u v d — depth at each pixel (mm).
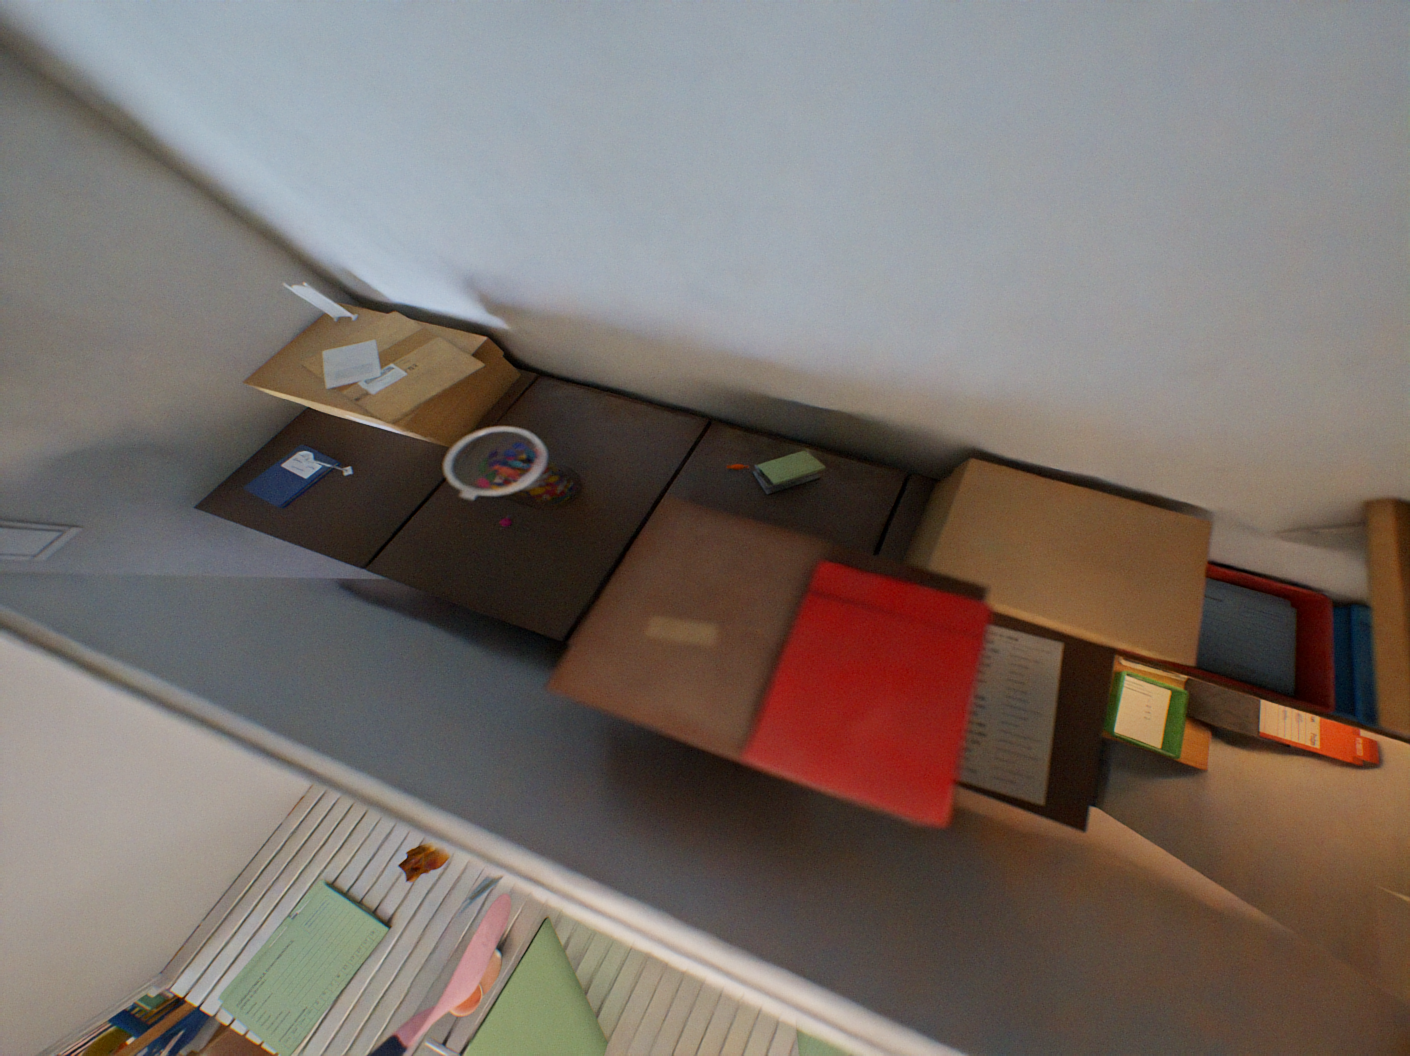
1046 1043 244
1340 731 753
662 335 509
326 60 291
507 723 404
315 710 328
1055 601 449
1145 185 216
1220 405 343
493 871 254
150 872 647
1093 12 166
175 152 454
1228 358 299
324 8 257
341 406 576
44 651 313
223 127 391
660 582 352
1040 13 171
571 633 564
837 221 289
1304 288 239
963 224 264
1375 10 147
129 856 606
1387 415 304
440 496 634
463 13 236
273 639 417
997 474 511
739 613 341
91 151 435
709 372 565
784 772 284
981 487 505
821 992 230
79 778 506
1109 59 177
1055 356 347
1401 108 166
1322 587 625
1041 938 344
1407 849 652
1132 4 162
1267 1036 315
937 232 275
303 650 415
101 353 501
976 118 211
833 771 284
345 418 695
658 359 574
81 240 454
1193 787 944
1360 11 148
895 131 227
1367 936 647
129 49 336
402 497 635
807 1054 648
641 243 369
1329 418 322
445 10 238
